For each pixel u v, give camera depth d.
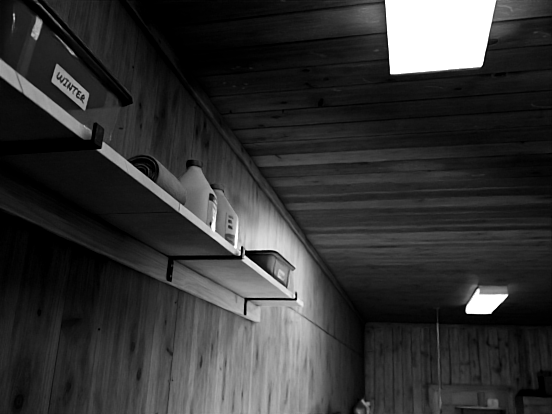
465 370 7.537
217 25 1.491
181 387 1.619
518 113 1.878
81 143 0.789
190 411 1.681
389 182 2.566
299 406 3.287
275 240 2.809
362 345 7.603
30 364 0.981
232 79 1.755
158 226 1.224
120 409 1.278
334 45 1.553
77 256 1.131
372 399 7.708
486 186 2.555
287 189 2.717
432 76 1.683
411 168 2.389
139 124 1.411
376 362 7.841
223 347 1.990
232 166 2.152
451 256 3.906
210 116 1.891
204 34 1.532
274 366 2.716
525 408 6.702
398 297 5.744
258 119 2.011
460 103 1.833
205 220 1.408
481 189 2.595
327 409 4.353
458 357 7.607
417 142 2.136
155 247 1.422
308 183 2.624
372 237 3.507
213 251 1.436
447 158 2.271
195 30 1.516
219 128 1.977
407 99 1.823
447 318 7.217
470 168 2.365
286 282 2.242
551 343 7.384
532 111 1.861
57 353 1.057
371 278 4.815
